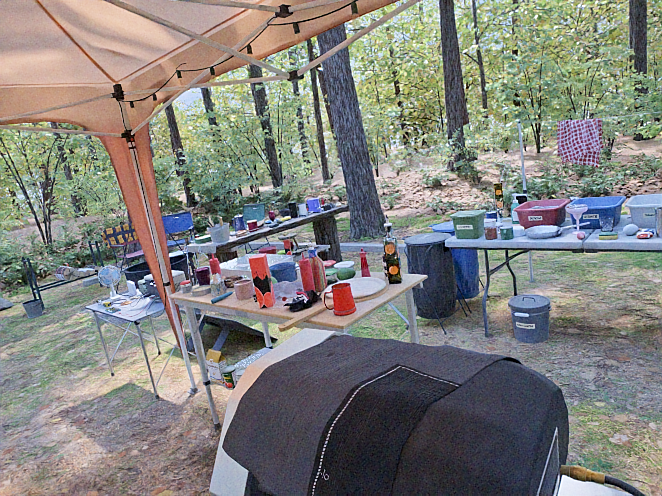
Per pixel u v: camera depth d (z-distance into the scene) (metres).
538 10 22.388
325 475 0.747
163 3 1.768
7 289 8.564
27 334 5.338
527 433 0.666
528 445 0.649
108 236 7.496
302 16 1.710
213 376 2.576
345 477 0.717
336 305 1.765
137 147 2.799
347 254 6.684
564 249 2.733
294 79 1.747
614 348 2.806
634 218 2.691
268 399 0.853
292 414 0.816
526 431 0.669
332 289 1.764
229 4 1.514
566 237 2.776
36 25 2.012
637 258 4.366
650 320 3.083
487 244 3.020
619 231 2.704
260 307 2.019
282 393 0.856
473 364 0.820
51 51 2.188
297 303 1.920
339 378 0.834
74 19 1.990
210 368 2.578
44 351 4.621
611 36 22.619
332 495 0.722
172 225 8.354
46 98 2.448
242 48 1.821
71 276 6.700
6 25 1.916
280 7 1.683
